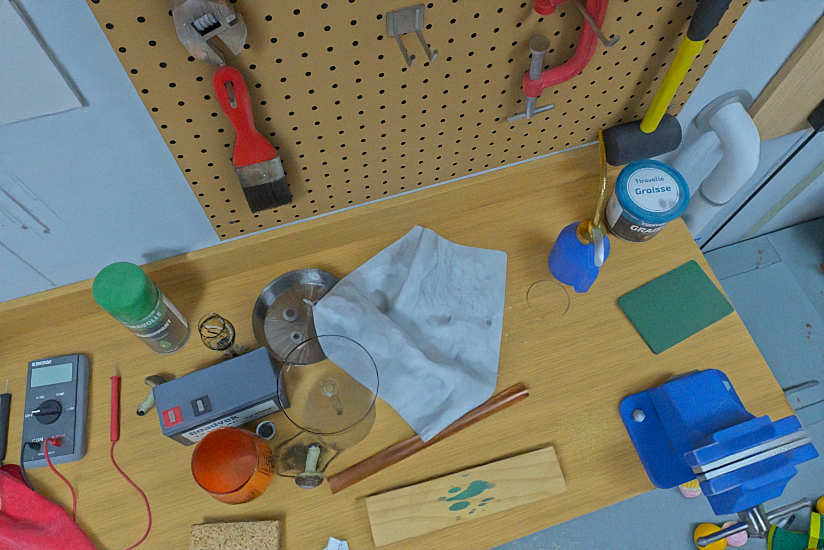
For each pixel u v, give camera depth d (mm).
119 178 691
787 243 1665
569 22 662
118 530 787
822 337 1542
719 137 976
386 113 701
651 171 928
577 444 842
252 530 763
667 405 810
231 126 641
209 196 734
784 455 717
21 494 782
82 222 738
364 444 837
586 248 865
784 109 1024
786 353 1523
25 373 871
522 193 999
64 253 782
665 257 965
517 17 631
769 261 1641
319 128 687
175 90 575
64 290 839
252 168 669
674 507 1660
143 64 538
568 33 678
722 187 1008
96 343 891
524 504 796
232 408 763
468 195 948
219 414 761
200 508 800
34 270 794
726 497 738
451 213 983
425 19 594
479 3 598
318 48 584
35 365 844
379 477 820
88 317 908
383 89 664
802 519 1653
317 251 954
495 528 795
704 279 940
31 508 782
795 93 985
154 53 531
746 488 701
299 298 913
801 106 1034
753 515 751
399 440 840
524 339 904
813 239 1671
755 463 713
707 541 746
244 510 800
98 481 812
